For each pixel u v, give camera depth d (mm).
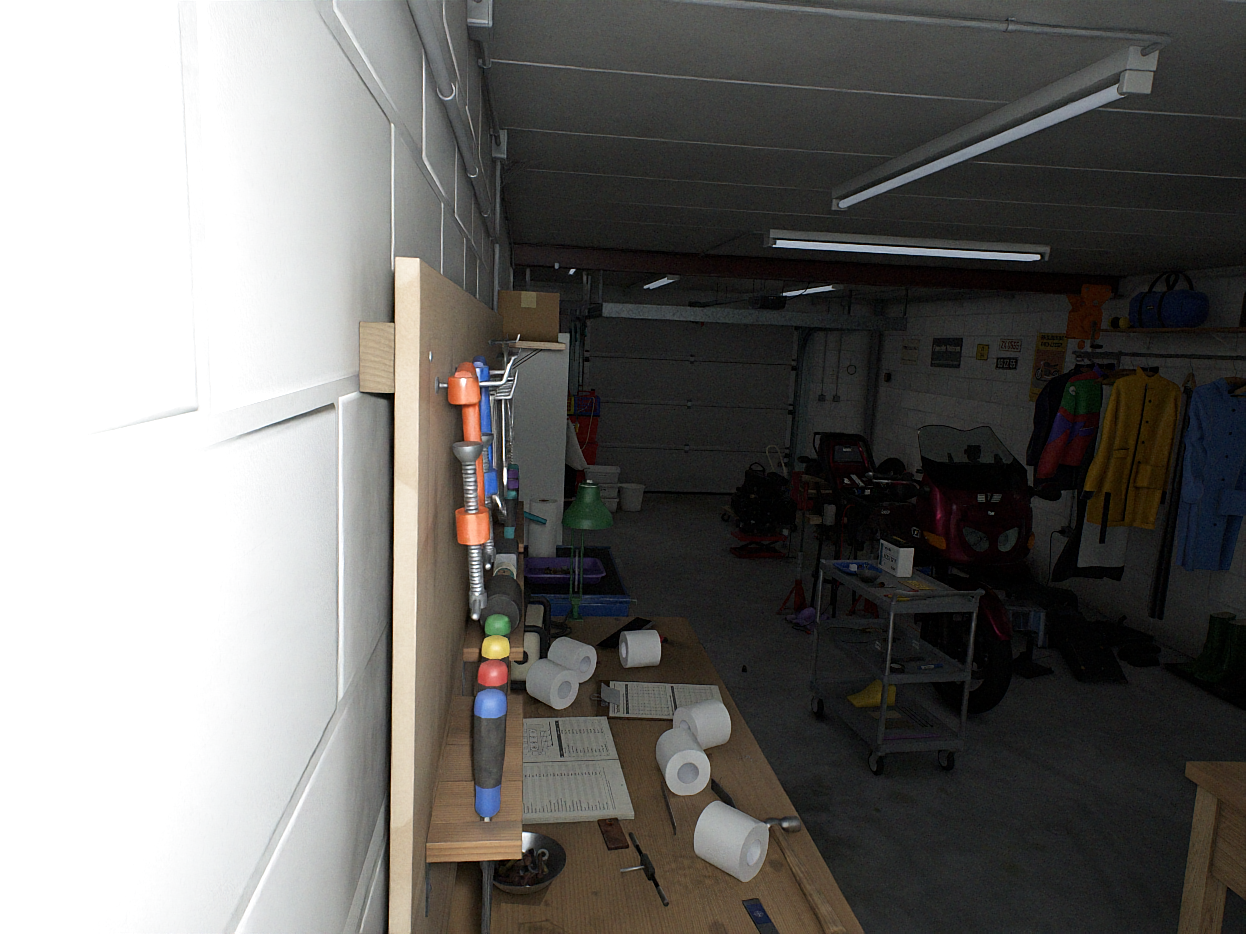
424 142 848
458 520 600
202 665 285
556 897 1410
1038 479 5986
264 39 337
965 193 3109
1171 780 3757
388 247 644
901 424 9383
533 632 2202
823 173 2851
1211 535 4807
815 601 6064
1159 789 3672
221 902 314
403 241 721
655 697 2192
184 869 277
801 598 5669
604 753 1870
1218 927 2132
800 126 2256
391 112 653
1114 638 5481
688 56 1744
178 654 265
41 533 188
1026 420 7090
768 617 5658
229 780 317
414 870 585
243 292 316
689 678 2336
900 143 2398
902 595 3422
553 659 2282
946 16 1470
